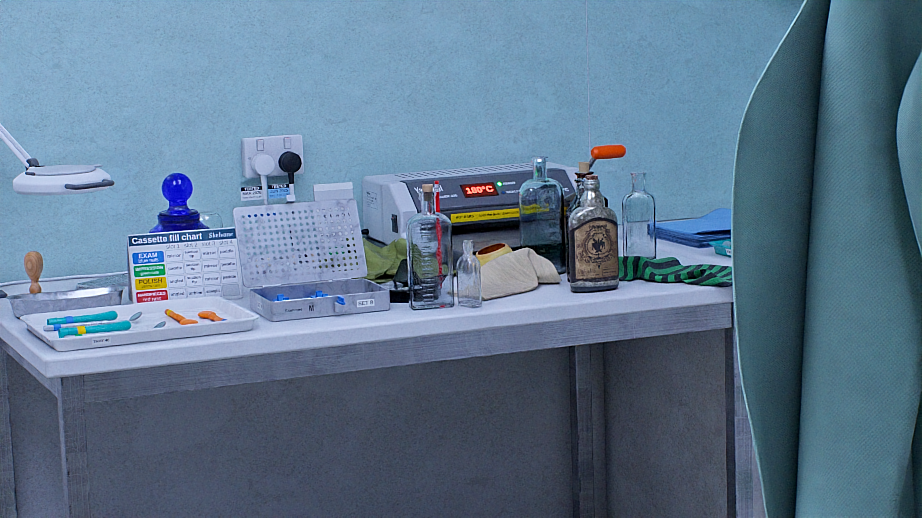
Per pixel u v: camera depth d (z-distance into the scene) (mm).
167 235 3698
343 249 3685
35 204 3966
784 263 1566
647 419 4299
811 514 1555
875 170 1516
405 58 4206
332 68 4151
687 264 3919
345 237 3691
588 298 3608
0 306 3724
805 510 1561
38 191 3504
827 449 1539
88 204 4004
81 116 3977
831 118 1531
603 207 3645
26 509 4041
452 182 4064
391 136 4216
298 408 4223
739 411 3766
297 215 3674
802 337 1586
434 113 4245
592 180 3638
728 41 4475
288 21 4105
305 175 4159
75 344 3309
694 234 4125
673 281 3724
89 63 3969
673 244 4159
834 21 1531
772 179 1550
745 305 1553
